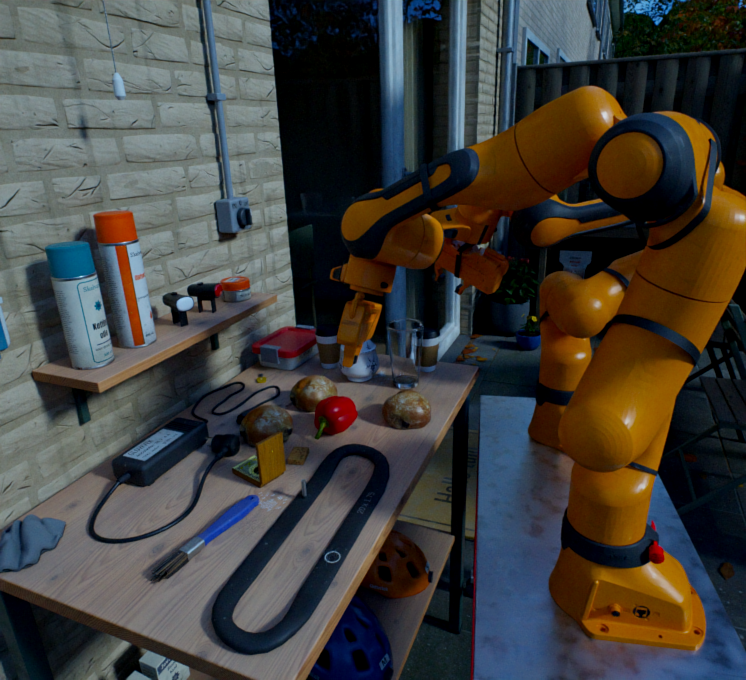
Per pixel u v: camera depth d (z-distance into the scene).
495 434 1.367
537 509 1.093
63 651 1.040
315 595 0.721
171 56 1.129
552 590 0.891
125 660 1.189
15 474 0.913
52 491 0.980
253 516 0.882
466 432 1.437
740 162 3.647
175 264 1.199
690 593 0.820
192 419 1.194
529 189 0.739
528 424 1.407
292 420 1.116
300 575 0.761
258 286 1.497
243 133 1.373
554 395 1.273
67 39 0.919
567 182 0.727
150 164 1.111
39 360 0.931
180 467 1.021
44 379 0.912
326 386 1.211
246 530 0.852
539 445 1.313
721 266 0.616
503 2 3.735
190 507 0.898
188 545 0.801
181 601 0.725
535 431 1.336
